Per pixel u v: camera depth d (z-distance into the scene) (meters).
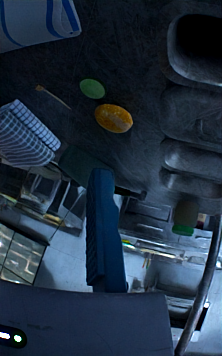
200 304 0.423
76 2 0.147
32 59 0.239
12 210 2.652
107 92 0.267
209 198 0.456
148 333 0.056
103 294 0.065
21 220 2.555
